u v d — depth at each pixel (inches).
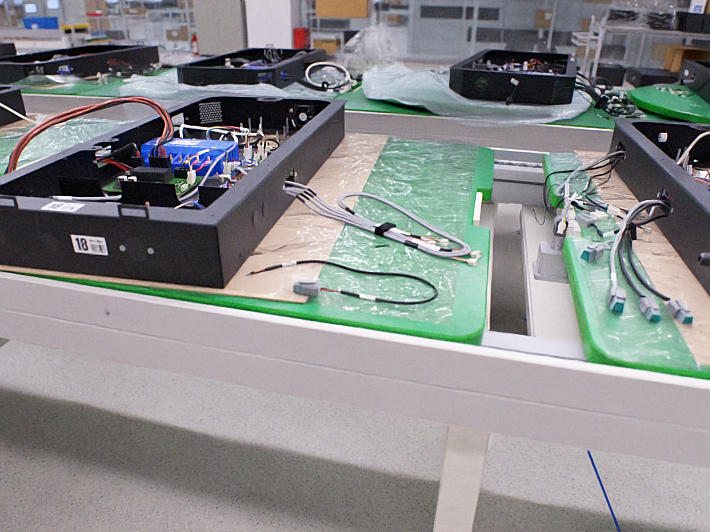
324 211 39.29
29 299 31.18
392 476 56.57
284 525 51.05
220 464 57.63
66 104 86.10
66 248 29.69
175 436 61.15
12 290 31.22
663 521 51.48
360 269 31.85
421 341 25.76
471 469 30.09
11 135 60.81
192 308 28.20
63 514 51.36
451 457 30.04
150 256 28.87
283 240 35.01
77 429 61.69
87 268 30.08
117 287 29.79
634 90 86.81
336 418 64.28
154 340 30.02
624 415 24.53
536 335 35.11
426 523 51.45
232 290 29.11
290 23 388.27
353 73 108.91
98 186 37.13
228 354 29.05
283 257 32.79
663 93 85.01
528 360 24.52
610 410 24.60
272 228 36.75
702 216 30.89
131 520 51.06
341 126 56.84
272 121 62.16
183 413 64.55
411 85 73.93
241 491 54.51
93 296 29.67
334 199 42.02
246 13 402.60
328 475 56.58
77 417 63.45
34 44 292.78
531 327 36.52
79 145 41.07
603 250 32.85
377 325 26.60
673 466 57.75
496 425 26.68
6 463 56.77
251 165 46.75
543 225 51.95
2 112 64.07
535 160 57.51
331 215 39.02
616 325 26.76
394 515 52.24
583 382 24.27
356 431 62.41
